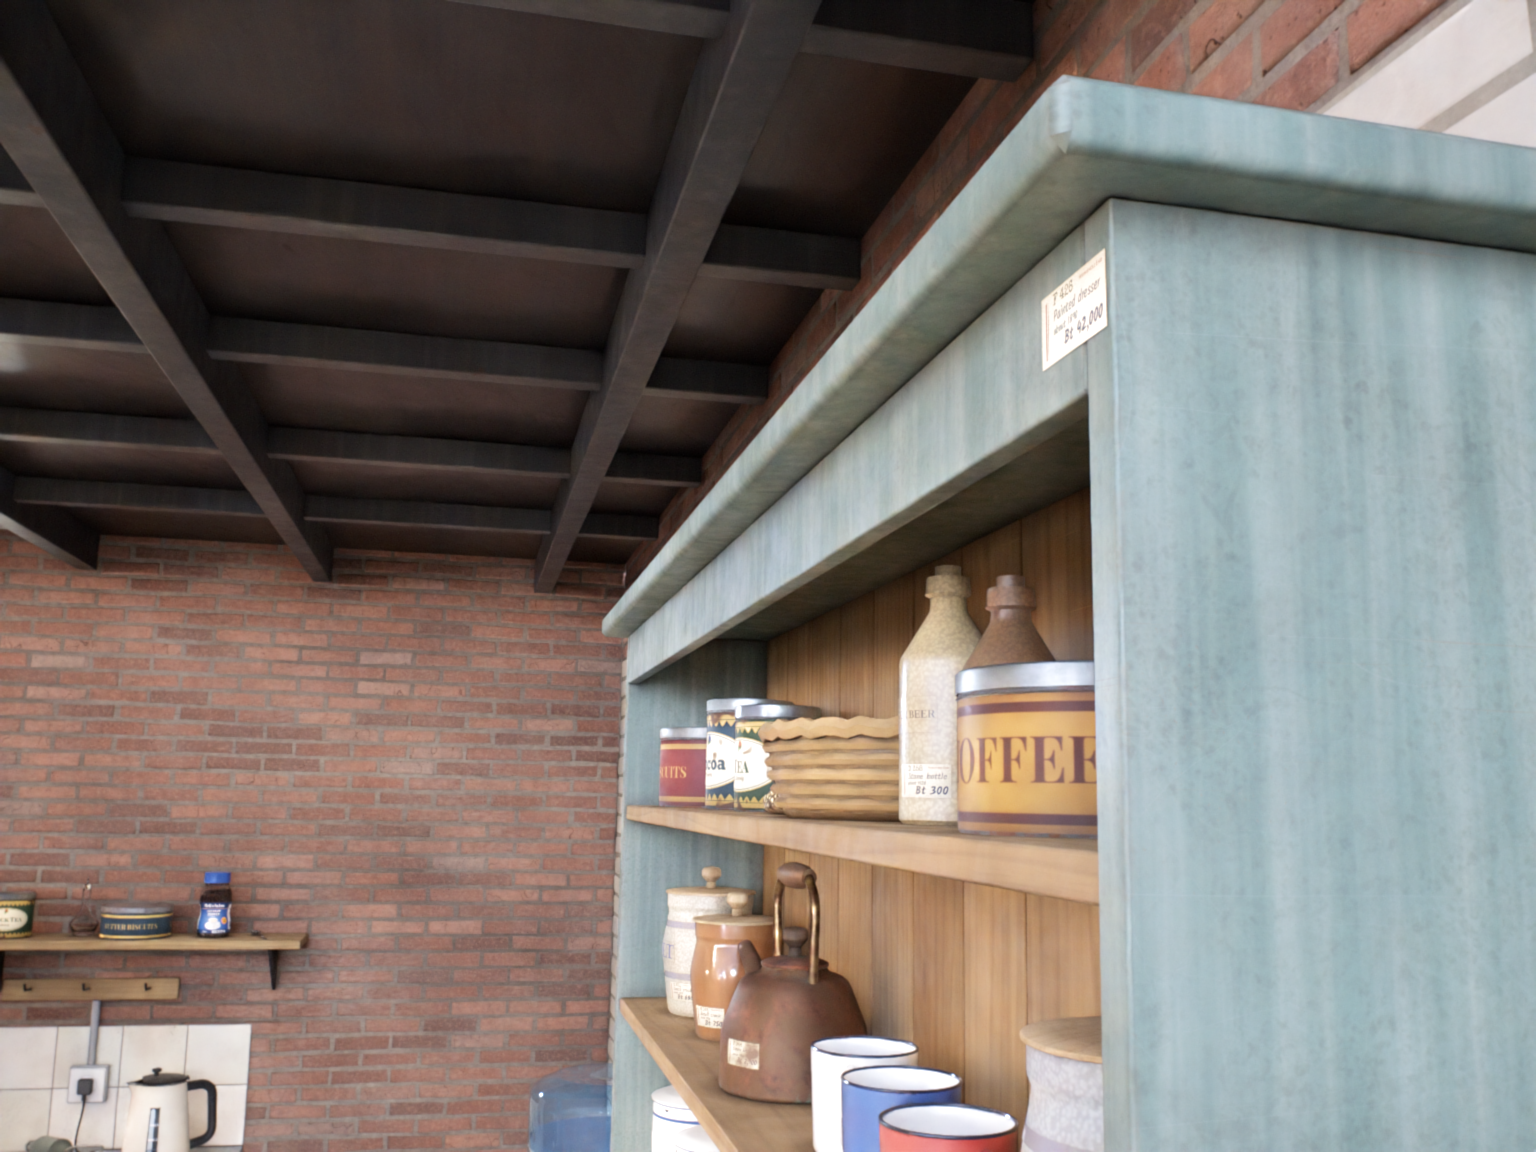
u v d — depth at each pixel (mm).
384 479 2899
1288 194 482
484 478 2873
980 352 602
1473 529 498
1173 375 479
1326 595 479
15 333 1831
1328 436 490
